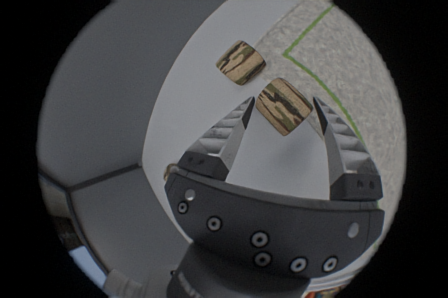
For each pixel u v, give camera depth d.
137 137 0.404
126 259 0.225
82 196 0.228
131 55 0.127
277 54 0.101
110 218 0.313
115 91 0.173
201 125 0.215
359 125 0.060
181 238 0.529
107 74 0.118
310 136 0.112
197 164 0.066
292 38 0.077
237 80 0.115
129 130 0.334
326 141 0.054
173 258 0.406
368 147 0.053
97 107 0.156
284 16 0.061
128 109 0.257
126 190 0.475
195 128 0.226
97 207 0.282
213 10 0.112
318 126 0.100
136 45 0.114
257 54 0.085
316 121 0.100
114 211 0.354
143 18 0.063
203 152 0.092
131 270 0.193
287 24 0.068
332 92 0.076
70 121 0.091
